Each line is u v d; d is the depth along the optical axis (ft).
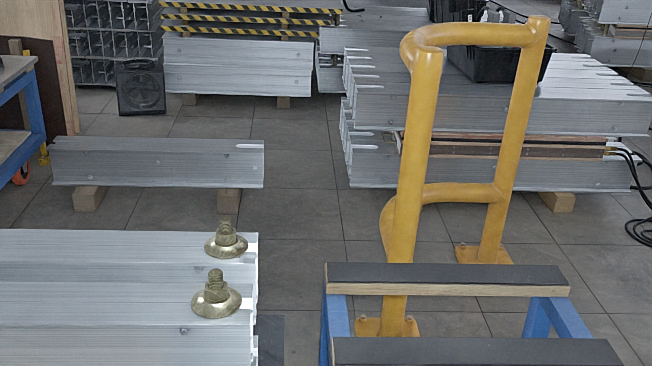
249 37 13.504
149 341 2.727
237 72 13.701
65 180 9.660
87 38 14.546
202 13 13.097
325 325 5.294
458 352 4.265
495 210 8.186
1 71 8.976
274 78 13.809
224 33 14.589
